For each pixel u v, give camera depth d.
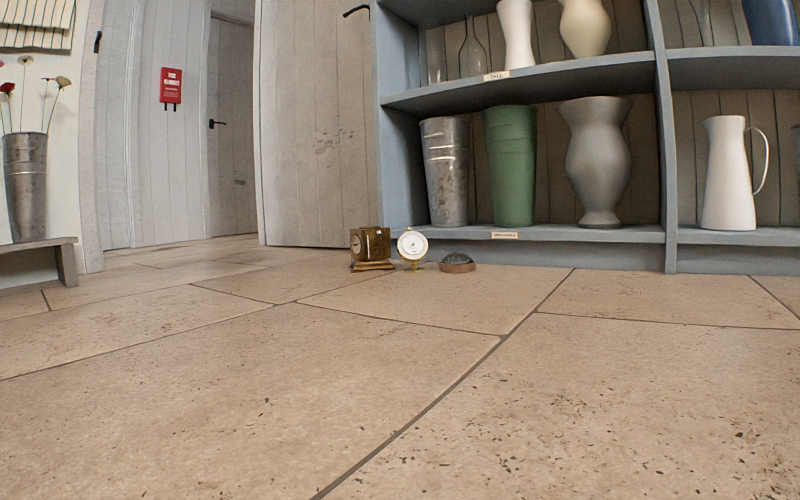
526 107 1.046
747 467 0.178
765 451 0.185
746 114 0.847
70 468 0.202
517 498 0.206
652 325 0.482
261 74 1.862
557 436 0.267
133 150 2.369
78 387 0.335
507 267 1.028
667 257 0.791
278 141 1.826
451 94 1.118
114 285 0.978
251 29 3.230
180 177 2.731
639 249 0.853
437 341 0.502
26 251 1.017
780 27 0.579
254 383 0.385
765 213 0.853
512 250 1.049
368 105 1.480
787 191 0.803
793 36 0.568
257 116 1.959
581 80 0.949
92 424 0.269
